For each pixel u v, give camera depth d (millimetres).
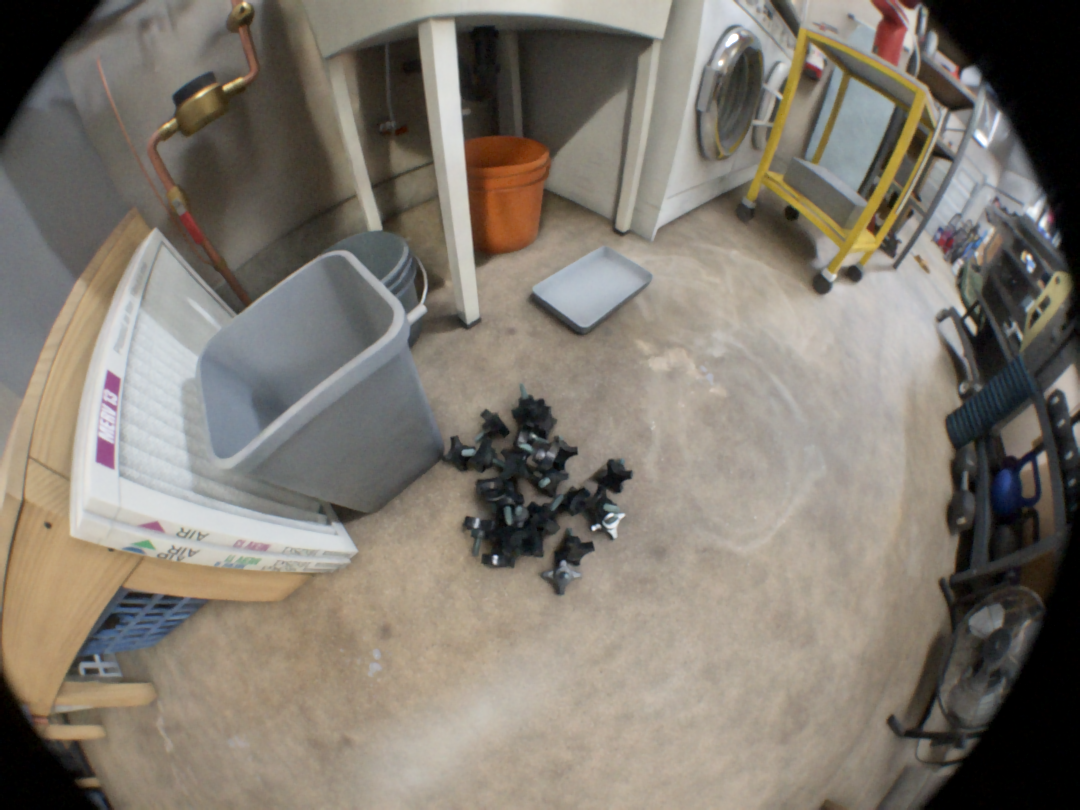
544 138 777
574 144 725
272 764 228
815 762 162
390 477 421
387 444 358
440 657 368
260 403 350
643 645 364
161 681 252
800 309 671
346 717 308
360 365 236
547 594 410
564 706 327
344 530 451
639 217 754
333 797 216
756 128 712
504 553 393
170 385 243
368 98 560
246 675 317
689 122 507
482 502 477
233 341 285
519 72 604
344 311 378
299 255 754
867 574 340
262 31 237
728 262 751
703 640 355
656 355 596
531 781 262
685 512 454
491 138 656
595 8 224
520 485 488
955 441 403
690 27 277
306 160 587
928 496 373
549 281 670
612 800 230
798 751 196
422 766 274
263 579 320
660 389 560
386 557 438
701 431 517
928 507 360
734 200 973
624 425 529
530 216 686
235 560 229
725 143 627
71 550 74
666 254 754
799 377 565
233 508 248
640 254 751
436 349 616
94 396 123
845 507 417
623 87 497
